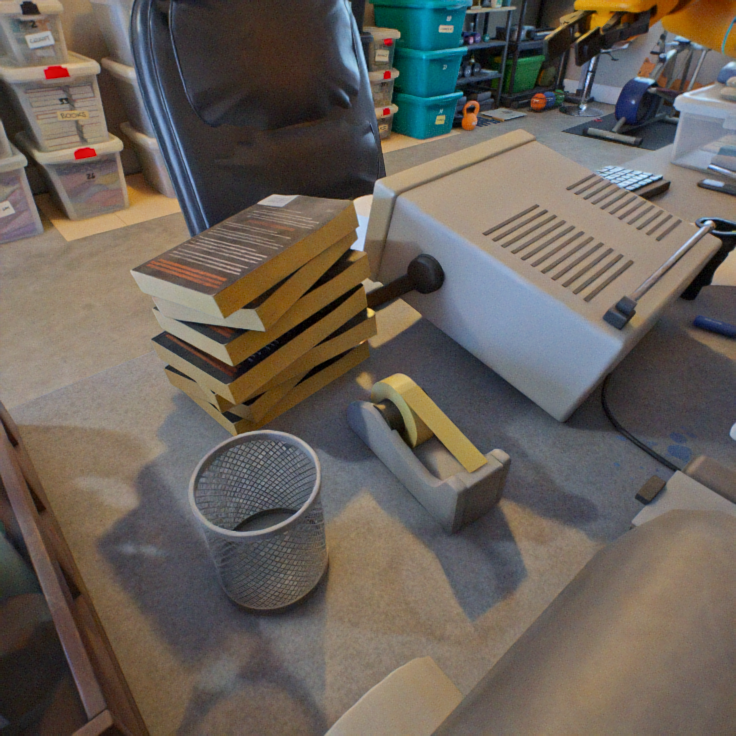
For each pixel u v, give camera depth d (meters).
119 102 3.113
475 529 0.394
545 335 0.440
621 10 0.648
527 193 0.537
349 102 1.124
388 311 0.640
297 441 0.337
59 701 0.296
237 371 0.413
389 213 0.503
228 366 0.418
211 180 0.977
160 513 0.406
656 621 0.055
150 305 2.049
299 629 0.335
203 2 0.880
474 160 0.562
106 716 0.216
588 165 3.437
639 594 0.058
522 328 0.454
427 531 0.392
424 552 0.378
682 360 0.559
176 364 0.446
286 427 0.481
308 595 0.347
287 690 0.307
